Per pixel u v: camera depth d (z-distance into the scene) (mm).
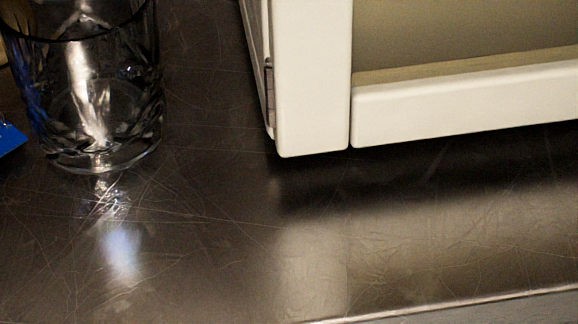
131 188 569
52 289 523
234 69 634
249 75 630
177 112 609
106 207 560
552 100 544
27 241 545
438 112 537
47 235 547
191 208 558
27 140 583
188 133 597
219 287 522
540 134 590
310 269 528
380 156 581
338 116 527
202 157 584
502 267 527
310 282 523
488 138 589
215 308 513
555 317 534
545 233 541
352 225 548
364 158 580
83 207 560
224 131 597
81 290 522
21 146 593
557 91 540
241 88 622
